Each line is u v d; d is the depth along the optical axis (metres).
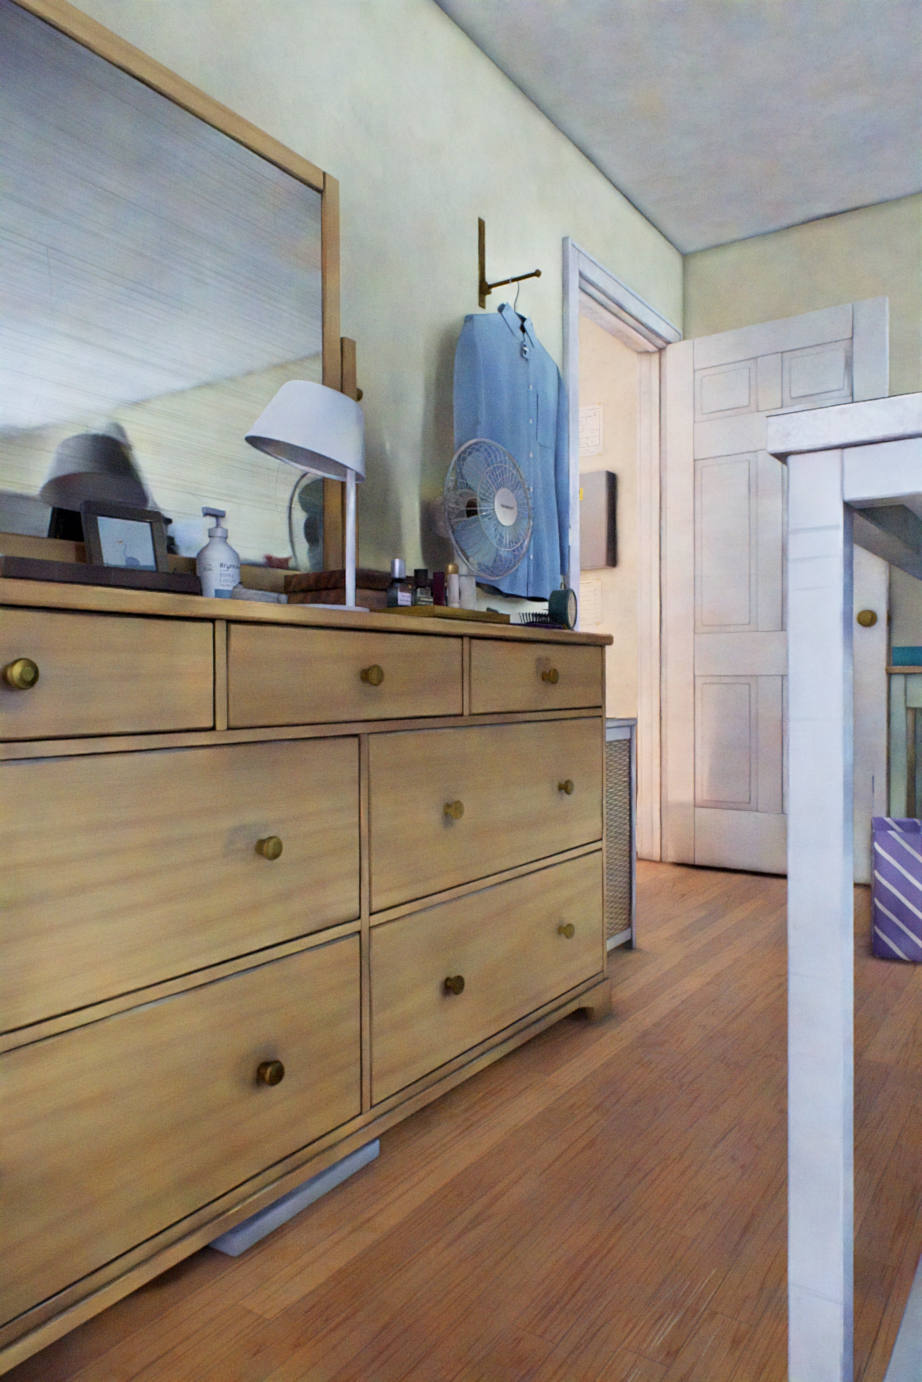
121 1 1.617
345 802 1.327
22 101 1.392
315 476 1.916
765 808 3.452
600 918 2.012
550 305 2.890
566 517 2.674
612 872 2.424
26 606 0.939
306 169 1.881
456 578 1.611
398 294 2.261
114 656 1.014
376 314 2.192
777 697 3.421
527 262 2.773
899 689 2.860
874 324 3.213
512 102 2.700
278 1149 1.219
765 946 2.540
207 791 1.120
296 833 1.246
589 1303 1.086
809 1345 0.565
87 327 1.482
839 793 0.552
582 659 1.939
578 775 1.925
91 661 0.991
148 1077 1.052
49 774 0.951
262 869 1.195
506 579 2.431
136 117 1.557
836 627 0.552
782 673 3.409
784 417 0.557
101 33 1.493
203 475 1.676
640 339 3.580
